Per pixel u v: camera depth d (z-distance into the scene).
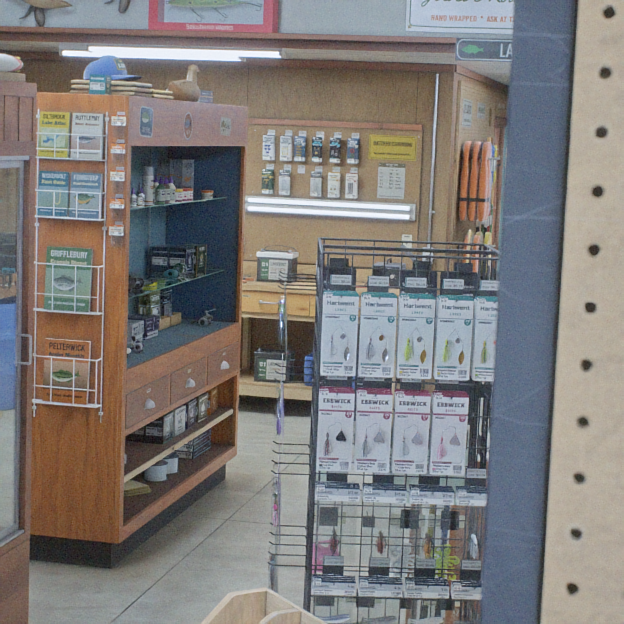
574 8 0.620
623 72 0.612
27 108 4.949
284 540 6.851
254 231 10.243
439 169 9.925
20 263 5.024
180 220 7.918
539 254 0.635
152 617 5.705
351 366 3.349
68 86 10.457
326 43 7.911
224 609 2.878
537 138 0.630
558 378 0.634
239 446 8.839
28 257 5.035
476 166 10.148
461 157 10.281
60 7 8.122
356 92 9.992
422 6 7.781
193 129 6.874
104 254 6.098
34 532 6.326
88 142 6.025
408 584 3.408
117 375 6.154
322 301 3.403
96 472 6.227
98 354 6.162
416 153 9.919
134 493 6.825
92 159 6.016
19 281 5.026
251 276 10.235
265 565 6.446
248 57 10.052
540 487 0.647
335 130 10.029
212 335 7.408
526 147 0.631
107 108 6.027
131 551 6.557
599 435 0.632
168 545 6.692
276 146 10.136
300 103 10.089
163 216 7.892
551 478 0.639
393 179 9.975
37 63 10.490
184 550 6.624
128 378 6.221
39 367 6.230
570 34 0.621
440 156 9.913
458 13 7.740
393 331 3.336
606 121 0.616
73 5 8.230
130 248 7.417
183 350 6.950
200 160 7.853
